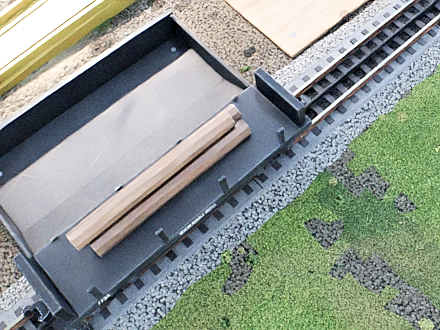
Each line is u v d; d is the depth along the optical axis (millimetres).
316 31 610
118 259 425
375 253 498
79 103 545
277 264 486
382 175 536
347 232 505
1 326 430
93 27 592
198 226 487
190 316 458
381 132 559
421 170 542
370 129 560
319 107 556
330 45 602
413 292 484
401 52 597
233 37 604
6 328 424
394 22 617
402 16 624
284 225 504
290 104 481
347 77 578
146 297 456
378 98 572
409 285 486
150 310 455
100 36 591
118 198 421
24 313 412
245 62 589
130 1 612
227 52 593
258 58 592
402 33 612
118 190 452
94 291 396
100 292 403
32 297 444
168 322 454
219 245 486
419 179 537
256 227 500
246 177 474
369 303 475
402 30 611
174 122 539
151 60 576
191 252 477
